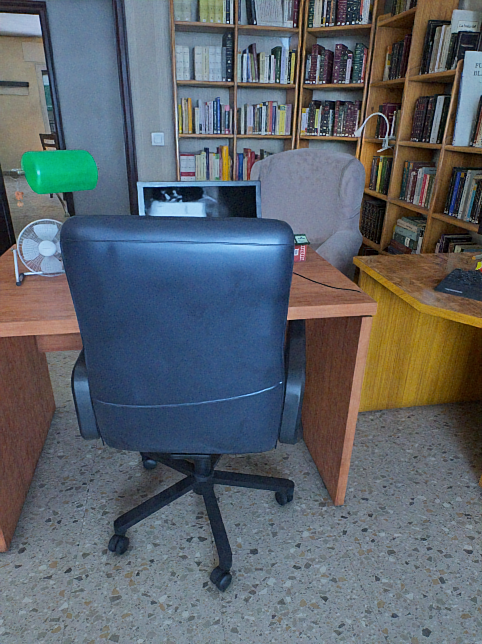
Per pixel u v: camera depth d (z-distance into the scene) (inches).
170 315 32.62
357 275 137.59
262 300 32.14
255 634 43.78
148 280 31.09
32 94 355.25
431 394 79.18
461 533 55.09
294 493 60.49
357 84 117.21
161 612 45.56
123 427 39.04
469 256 67.27
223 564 46.94
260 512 57.44
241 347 34.22
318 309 45.10
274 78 122.15
